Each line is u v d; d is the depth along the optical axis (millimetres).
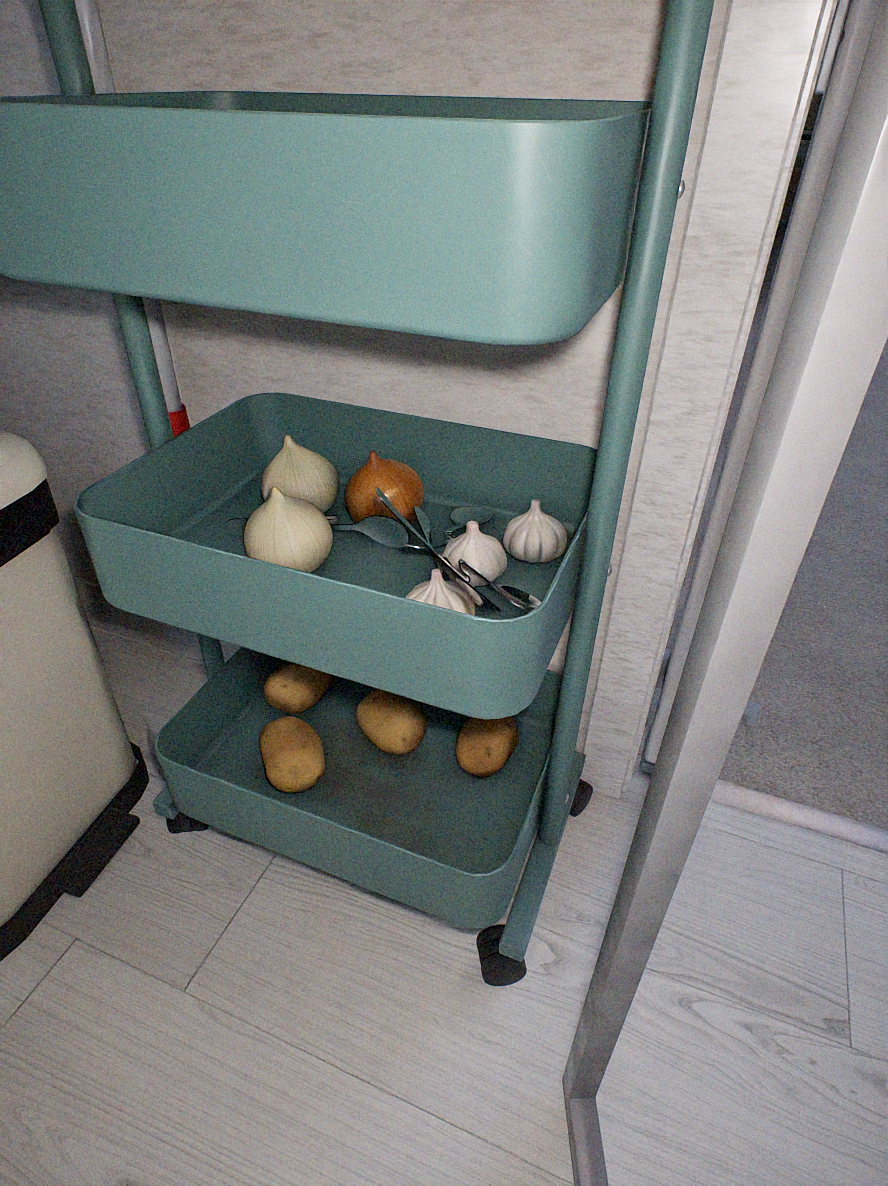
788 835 833
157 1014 669
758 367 576
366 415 693
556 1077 630
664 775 355
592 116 489
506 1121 603
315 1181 569
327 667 506
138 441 868
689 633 739
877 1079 631
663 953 720
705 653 303
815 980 700
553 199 293
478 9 499
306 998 681
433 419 668
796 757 928
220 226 349
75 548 1041
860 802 872
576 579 548
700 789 349
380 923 742
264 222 339
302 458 650
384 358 677
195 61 593
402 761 789
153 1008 673
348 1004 677
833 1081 630
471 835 713
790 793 881
